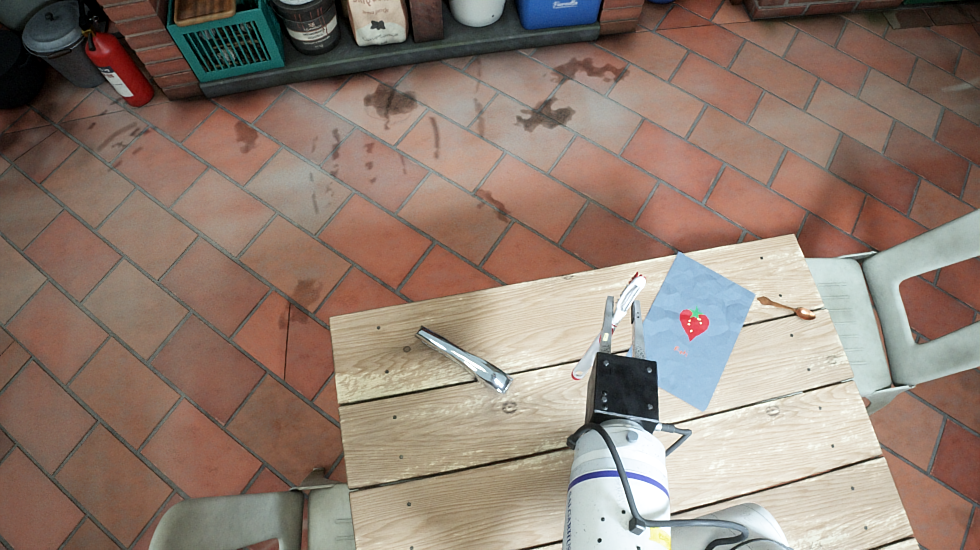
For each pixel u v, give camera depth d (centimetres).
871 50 235.4
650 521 45.8
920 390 177.0
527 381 95.7
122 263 187.8
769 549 51.1
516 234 195.2
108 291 183.7
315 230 194.2
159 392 171.3
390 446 91.0
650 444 53.1
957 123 221.4
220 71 205.7
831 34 238.0
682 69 226.3
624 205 200.7
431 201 199.4
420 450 90.9
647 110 217.4
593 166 206.6
